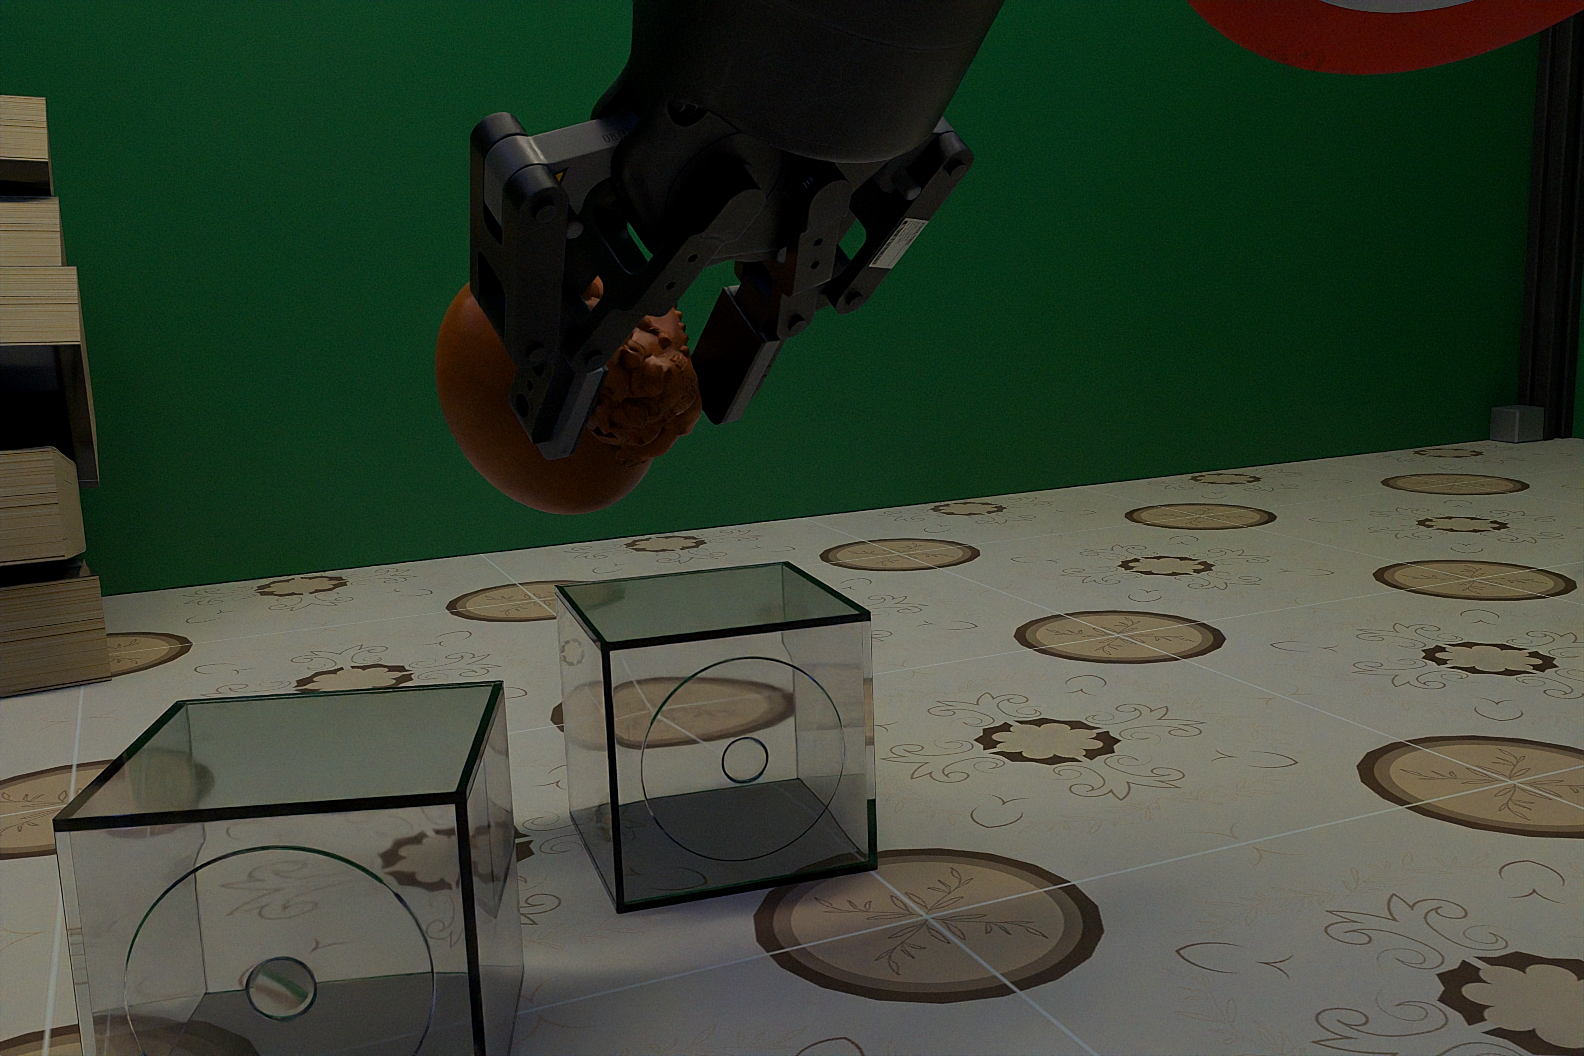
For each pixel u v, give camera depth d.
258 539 0.859
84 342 0.709
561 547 0.923
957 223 1.006
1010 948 0.384
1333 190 1.128
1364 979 0.363
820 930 0.398
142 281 0.814
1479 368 1.215
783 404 0.976
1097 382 1.071
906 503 1.024
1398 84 1.136
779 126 0.316
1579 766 0.498
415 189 0.863
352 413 0.868
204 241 0.823
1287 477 1.085
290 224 0.839
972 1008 0.355
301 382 0.855
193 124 0.812
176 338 0.825
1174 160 1.067
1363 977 0.364
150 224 0.811
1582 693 0.574
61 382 0.679
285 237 0.839
